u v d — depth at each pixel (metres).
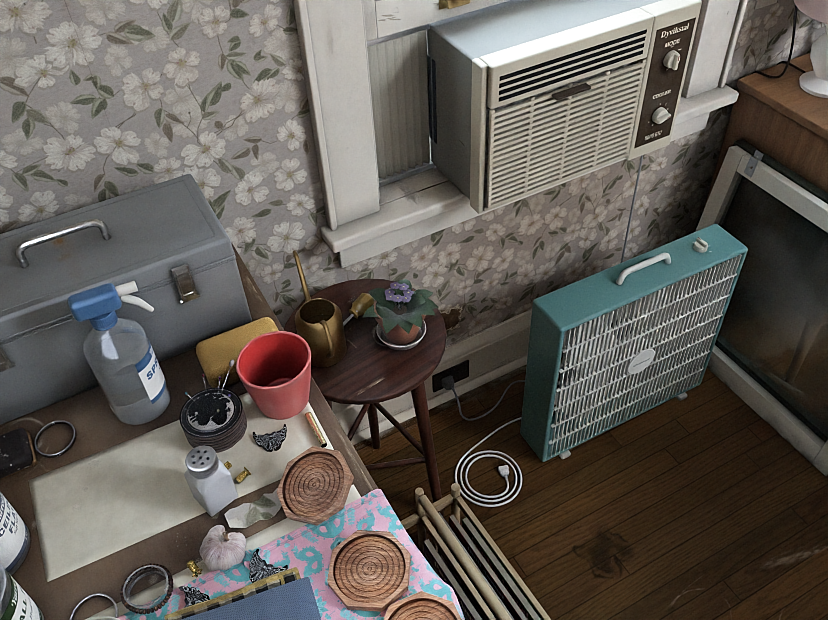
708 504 1.916
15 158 1.207
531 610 1.482
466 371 2.143
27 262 1.129
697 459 2.008
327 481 1.032
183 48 1.228
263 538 1.019
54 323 1.100
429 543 1.587
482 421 2.118
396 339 1.495
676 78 1.618
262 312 1.314
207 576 0.983
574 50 1.431
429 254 1.809
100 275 1.111
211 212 1.205
